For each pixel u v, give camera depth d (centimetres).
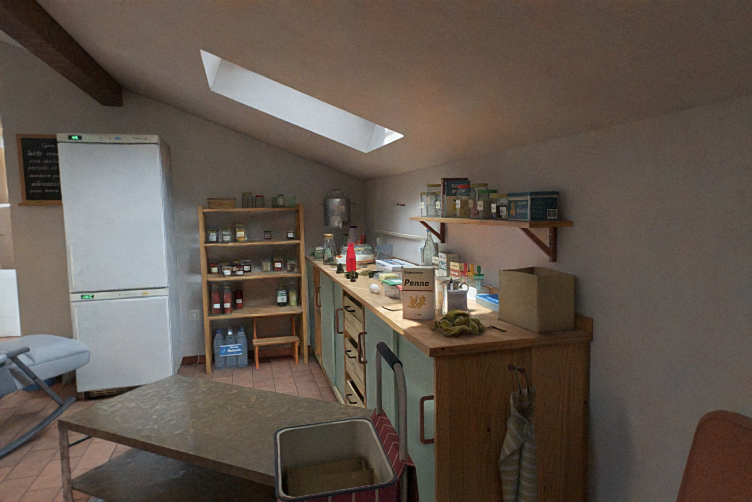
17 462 267.1
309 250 443.8
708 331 123.0
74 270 335.9
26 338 315.1
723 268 118.5
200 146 413.3
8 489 241.5
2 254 709.7
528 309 165.2
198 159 413.8
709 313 122.5
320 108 310.7
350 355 278.5
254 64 213.0
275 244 435.8
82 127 390.4
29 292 391.0
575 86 133.9
